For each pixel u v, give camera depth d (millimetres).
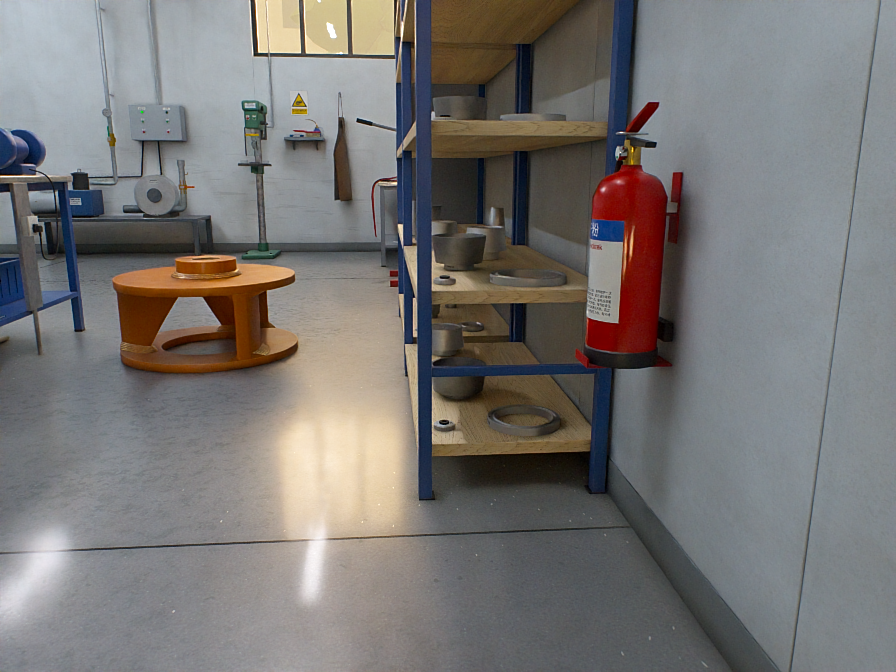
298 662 1220
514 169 2886
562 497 1844
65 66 6989
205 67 7103
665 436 1478
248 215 7471
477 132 1664
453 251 2069
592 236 1395
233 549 1585
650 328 1389
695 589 1340
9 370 3015
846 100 885
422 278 1691
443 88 3974
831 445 927
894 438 812
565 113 2240
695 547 1343
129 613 1355
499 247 2356
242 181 7387
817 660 966
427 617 1344
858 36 862
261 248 7216
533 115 1720
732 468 1193
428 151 1625
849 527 894
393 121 7383
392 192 7549
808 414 976
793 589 1020
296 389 2760
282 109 7259
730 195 1184
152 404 2577
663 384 1484
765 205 1076
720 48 1211
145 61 7042
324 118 7315
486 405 2144
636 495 1649
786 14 1013
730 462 1200
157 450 2150
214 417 2441
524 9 2125
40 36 6909
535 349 2750
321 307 4453
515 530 1673
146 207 6914
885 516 829
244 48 7095
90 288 5157
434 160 4060
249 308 3029
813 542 970
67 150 7168
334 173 7210
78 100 7070
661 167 1475
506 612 1360
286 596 1410
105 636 1288
